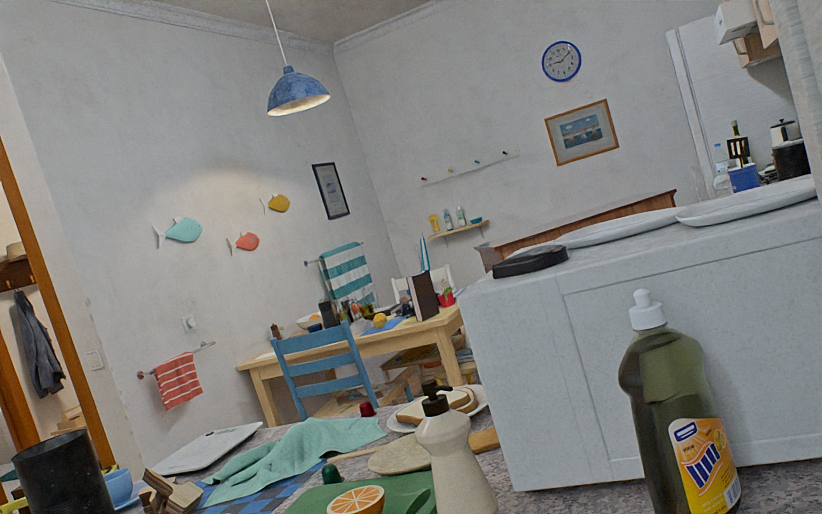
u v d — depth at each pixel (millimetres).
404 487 935
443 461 788
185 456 1422
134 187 3258
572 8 4886
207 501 1159
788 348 690
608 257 751
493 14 5085
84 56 3172
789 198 713
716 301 706
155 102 3531
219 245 3719
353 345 3071
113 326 2954
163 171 3463
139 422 2957
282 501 1059
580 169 5078
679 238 734
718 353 715
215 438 1494
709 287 705
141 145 3367
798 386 694
